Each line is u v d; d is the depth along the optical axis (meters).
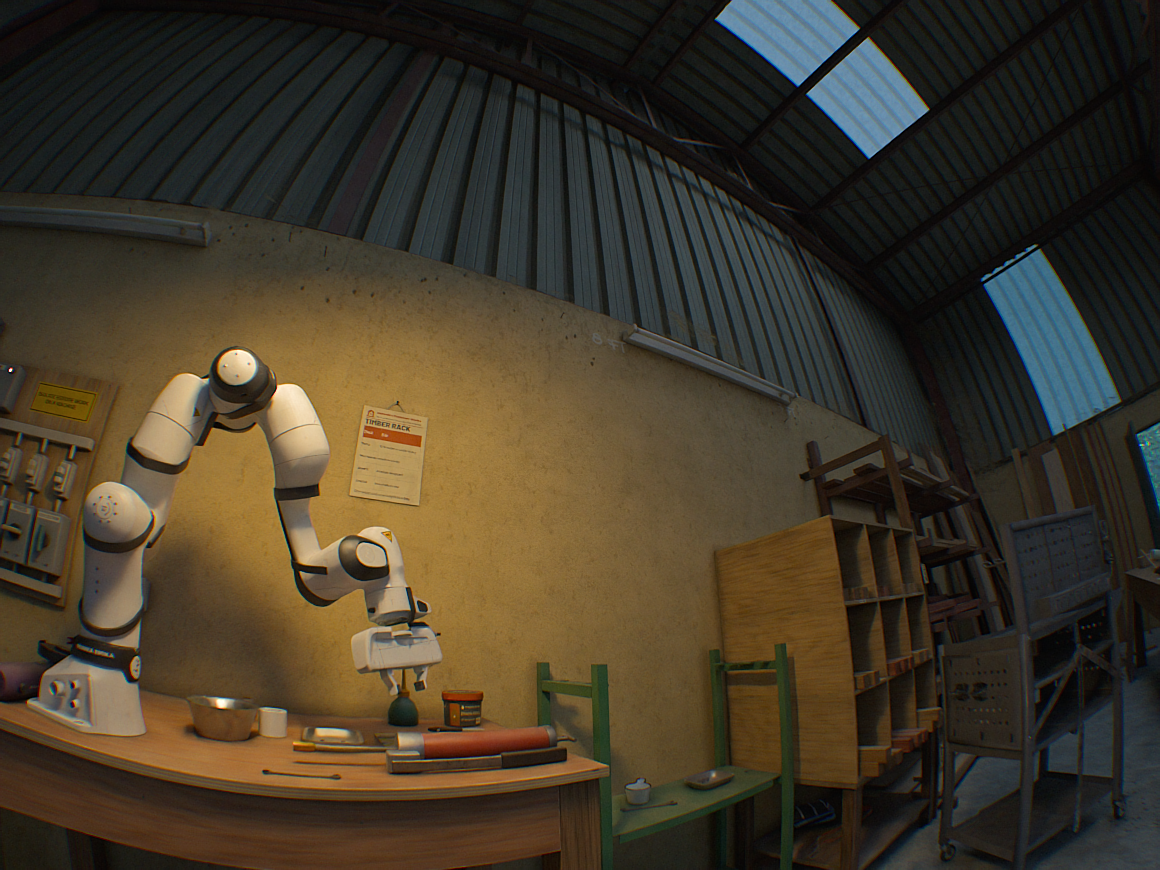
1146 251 2.100
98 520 0.438
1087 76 1.566
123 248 1.047
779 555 1.547
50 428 0.785
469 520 1.391
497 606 1.333
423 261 1.661
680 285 2.710
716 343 2.646
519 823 0.560
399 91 2.020
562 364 1.808
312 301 1.375
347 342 1.392
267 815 0.409
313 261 1.424
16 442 0.688
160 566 0.899
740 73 3.438
